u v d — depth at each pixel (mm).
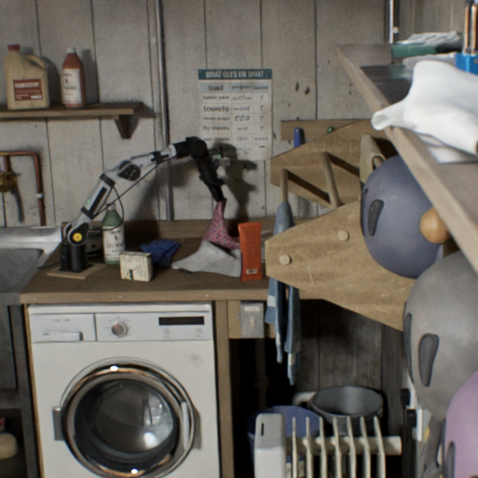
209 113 3511
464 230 506
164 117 3500
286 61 3454
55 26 3455
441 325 1029
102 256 3426
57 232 3652
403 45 1359
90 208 3197
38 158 3594
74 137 3565
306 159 2803
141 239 3632
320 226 1937
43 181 3618
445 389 1040
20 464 3404
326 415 3444
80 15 3440
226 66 3468
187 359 3108
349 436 2691
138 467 3190
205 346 3092
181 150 3242
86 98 3522
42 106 3399
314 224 1937
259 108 3498
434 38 1408
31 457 3270
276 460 2594
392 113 814
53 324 3090
